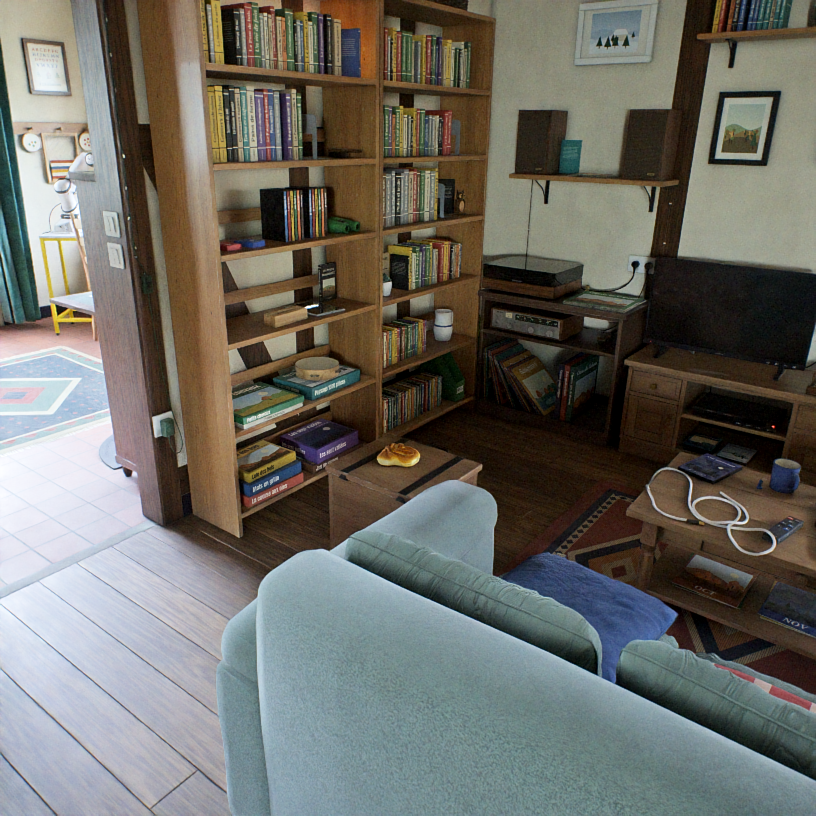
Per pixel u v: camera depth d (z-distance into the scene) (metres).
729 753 0.842
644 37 3.404
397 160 3.027
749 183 3.323
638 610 1.591
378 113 2.862
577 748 0.863
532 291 3.646
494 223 4.208
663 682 0.963
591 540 2.810
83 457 3.461
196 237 2.421
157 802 1.701
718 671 0.967
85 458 3.450
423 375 3.852
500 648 1.006
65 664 2.130
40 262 5.827
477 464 2.548
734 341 3.287
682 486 2.357
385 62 2.918
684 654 0.992
